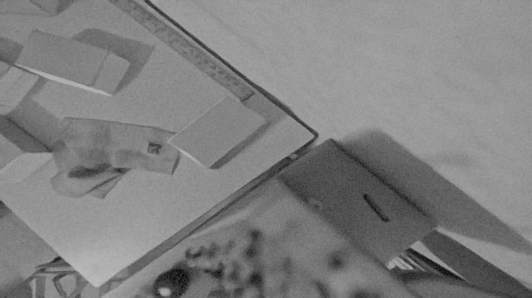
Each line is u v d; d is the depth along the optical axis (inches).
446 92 4.66
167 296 9.43
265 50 8.99
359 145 10.75
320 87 8.42
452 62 4.02
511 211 6.69
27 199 12.94
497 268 12.12
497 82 3.78
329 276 4.64
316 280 6.12
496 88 3.87
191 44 14.04
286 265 5.71
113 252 12.61
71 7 14.33
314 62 7.22
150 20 14.01
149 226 12.77
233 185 13.04
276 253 6.20
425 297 10.50
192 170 13.14
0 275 40.41
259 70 11.52
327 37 5.77
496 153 5.14
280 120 13.49
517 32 3.03
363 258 4.68
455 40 3.67
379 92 6.21
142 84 13.74
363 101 7.18
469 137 5.30
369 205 11.75
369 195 11.55
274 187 5.54
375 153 10.21
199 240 9.27
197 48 14.01
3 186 13.02
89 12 14.29
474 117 4.71
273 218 4.77
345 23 4.96
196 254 9.04
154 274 11.35
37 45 12.26
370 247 11.51
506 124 4.33
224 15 8.87
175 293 10.05
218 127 11.80
